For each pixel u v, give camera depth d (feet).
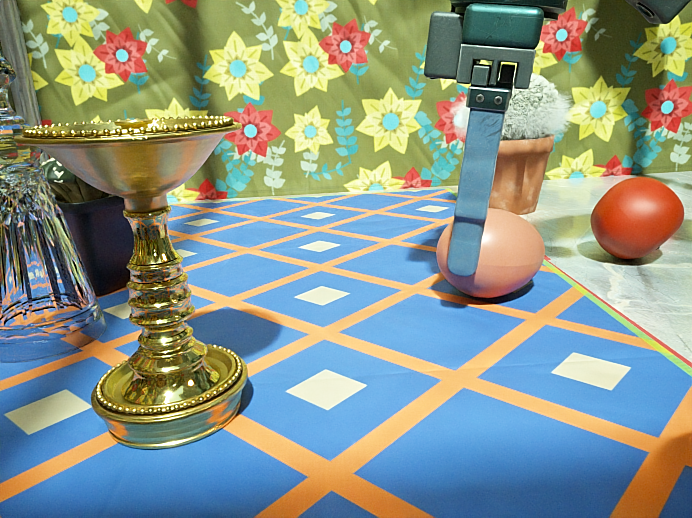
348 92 2.516
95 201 1.326
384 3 2.427
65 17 2.371
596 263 1.488
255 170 2.583
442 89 2.537
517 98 1.894
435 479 0.711
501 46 1.007
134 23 2.391
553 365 0.973
